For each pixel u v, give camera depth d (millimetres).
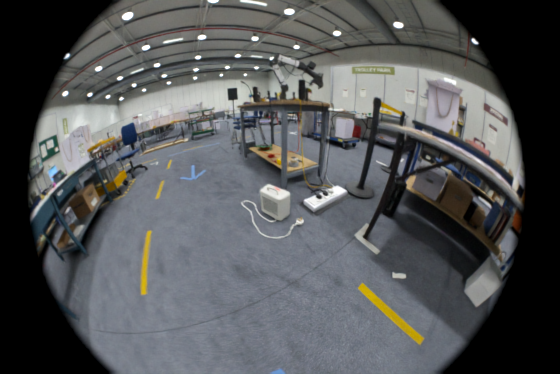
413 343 200
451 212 708
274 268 751
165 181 1705
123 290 435
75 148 489
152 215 1097
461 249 507
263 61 14581
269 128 5083
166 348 264
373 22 3377
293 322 485
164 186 1583
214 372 233
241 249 864
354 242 868
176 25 4430
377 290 553
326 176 1576
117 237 785
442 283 397
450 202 721
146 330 300
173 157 2680
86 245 552
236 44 10851
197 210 1190
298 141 3233
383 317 411
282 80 1037
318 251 838
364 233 924
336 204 1233
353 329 406
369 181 1589
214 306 536
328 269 723
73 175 459
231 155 2466
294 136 3734
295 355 341
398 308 419
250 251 852
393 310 422
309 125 3440
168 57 9190
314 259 790
